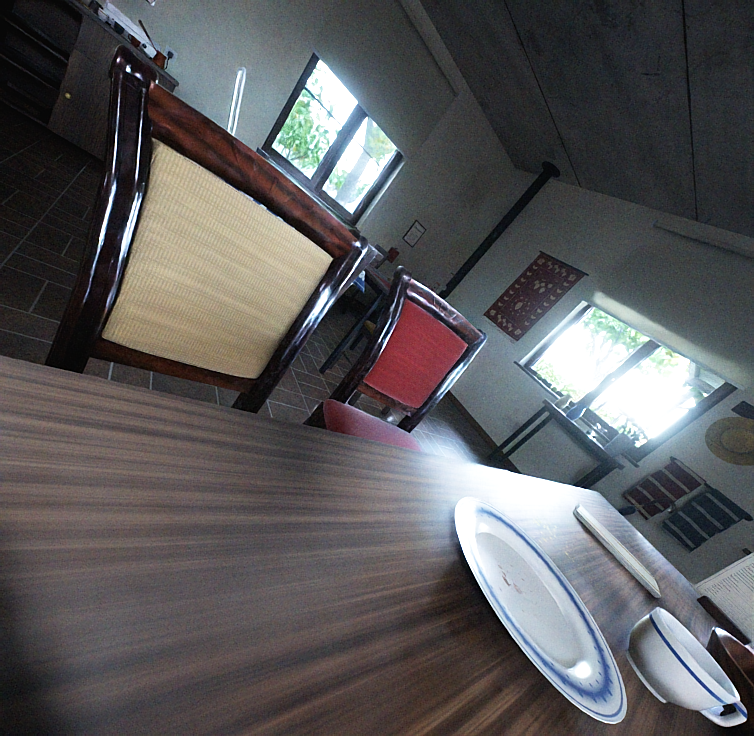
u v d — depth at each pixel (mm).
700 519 2421
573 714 264
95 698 120
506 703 231
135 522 171
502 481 596
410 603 246
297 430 322
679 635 400
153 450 209
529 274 4005
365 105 3458
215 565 180
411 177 4133
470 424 3973
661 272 3092
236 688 146
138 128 431
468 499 395
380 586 240
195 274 541
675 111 2283
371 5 3004
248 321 628
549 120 3272
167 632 146
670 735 325
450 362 1208
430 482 415
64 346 493
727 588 832
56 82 2387
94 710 117
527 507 573
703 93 2057
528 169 4388
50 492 158
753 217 2569
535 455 3397
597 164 3328
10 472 154
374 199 4212
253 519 216
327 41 3037
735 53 1773
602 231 3578
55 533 148
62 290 1387
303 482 272
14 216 1559
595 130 2955
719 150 2300
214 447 241
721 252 2842
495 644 269
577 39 2339
